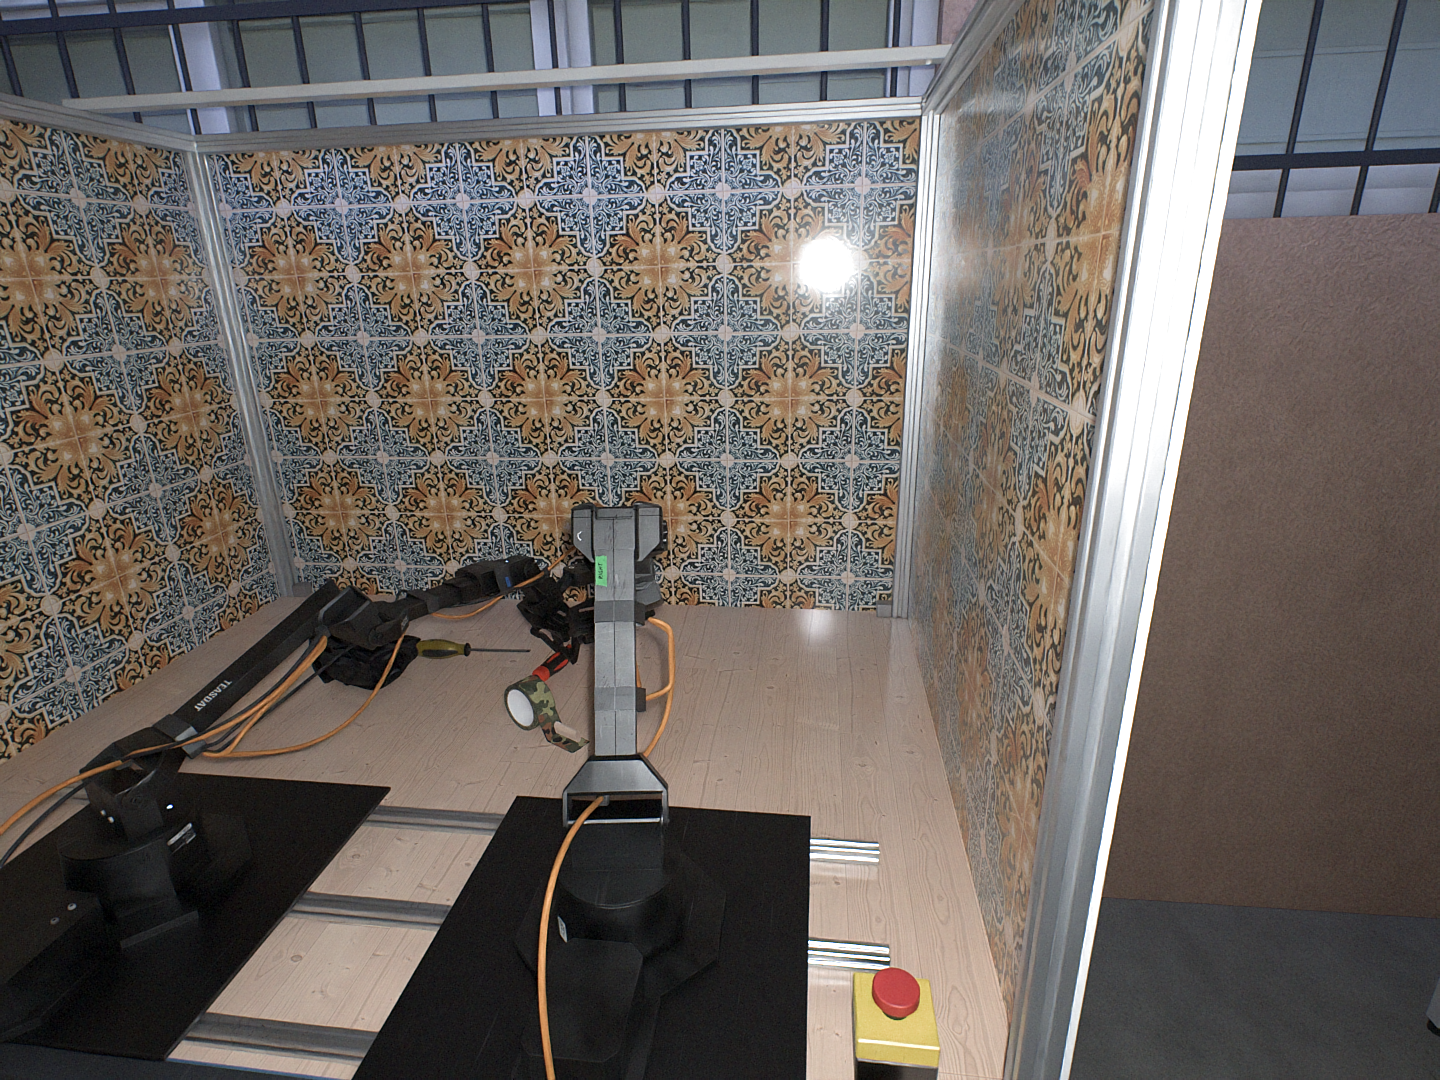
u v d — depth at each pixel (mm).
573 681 1338
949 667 1059
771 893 833
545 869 875
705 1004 708
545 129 1344
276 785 1034
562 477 1582
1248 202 1379
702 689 1302
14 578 1155
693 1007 705
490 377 1533
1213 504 1518
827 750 1126
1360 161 1310
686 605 1637
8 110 1104
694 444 1522
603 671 774
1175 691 1655
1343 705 1623
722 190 1365
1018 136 749
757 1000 711
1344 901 1776
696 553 1597
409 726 1213
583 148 1373
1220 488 1507
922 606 1334
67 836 824
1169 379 402
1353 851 1732
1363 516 1494
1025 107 725
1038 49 685
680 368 1477
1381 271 1356
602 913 719
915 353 1389
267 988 765
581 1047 614
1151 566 435
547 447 1565
